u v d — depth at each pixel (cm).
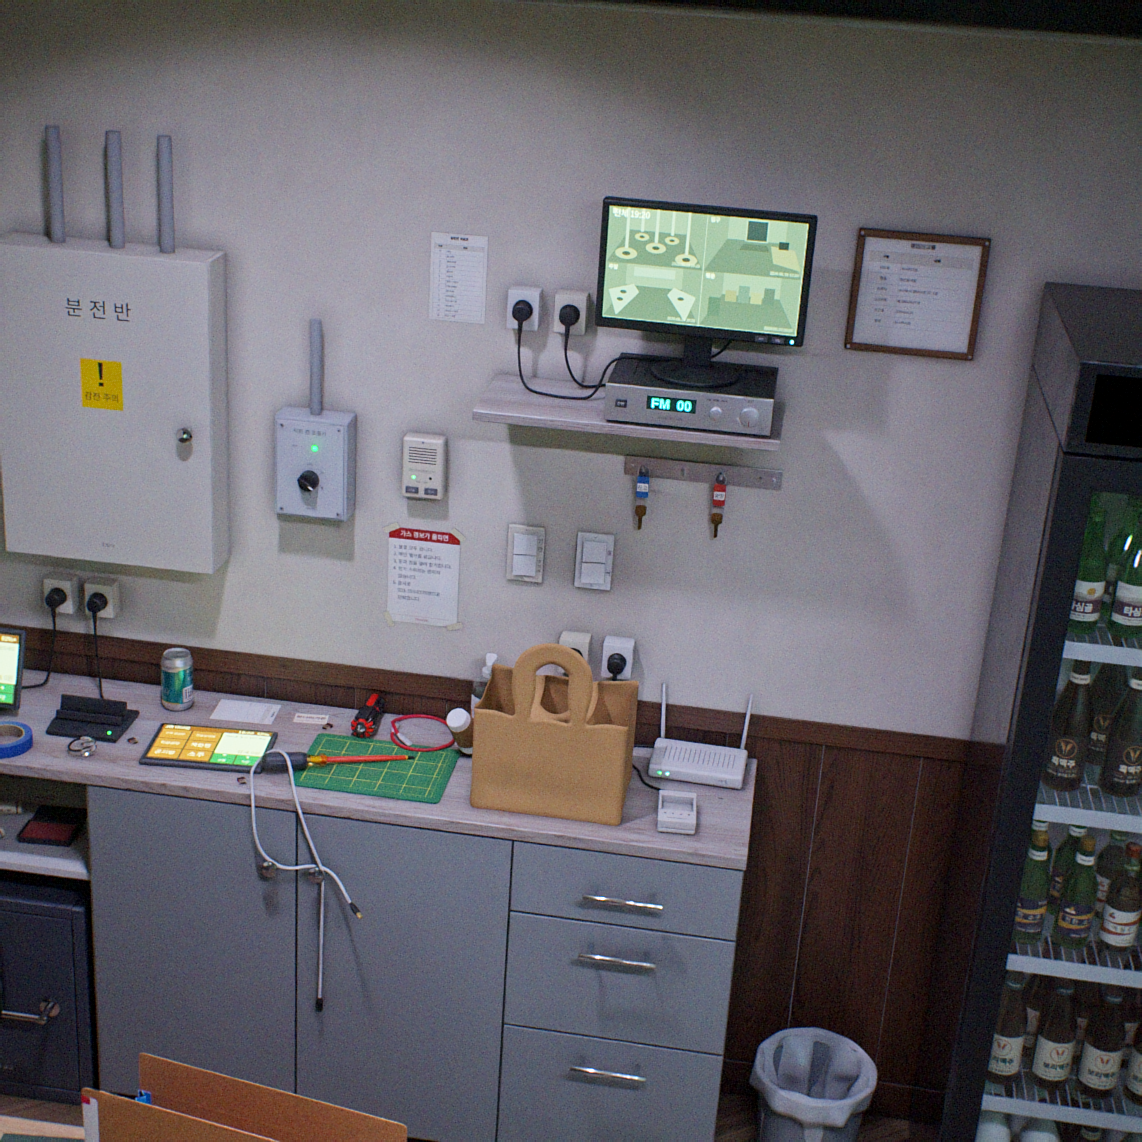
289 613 373.9
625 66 321.9
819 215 326.2
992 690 329.5
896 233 323.5
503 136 330.0
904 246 324.7
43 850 367.8
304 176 338.7
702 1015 347.1
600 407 329.9
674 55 319.9
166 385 347.1
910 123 317.8
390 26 325.9
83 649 384.5
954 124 316.7
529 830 337.7
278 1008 362.6
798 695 362.4
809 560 351.3
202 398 346.9
